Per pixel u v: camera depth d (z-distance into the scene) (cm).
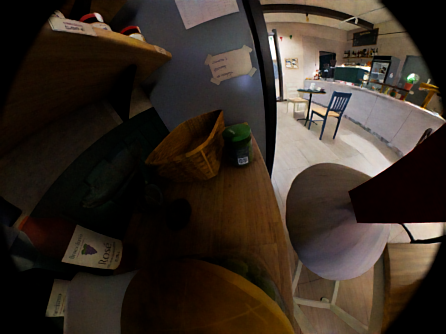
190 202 20.8
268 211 14.5
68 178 7.5
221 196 19.5
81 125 10.4
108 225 15.4
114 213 18.4
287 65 203.3
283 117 209.6
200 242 14.2
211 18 11.9
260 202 16.1
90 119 12.7
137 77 19.4
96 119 14.6
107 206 16.9
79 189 10.1
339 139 105.0
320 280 28.6
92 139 14.2
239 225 14.5
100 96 12.9
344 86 96.7
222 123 30.6
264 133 49.0
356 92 74.3
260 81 30.0
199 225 16.5
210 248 13.1
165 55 16.7
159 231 17.4
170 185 27.2
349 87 85.2
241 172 22.2
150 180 33.6
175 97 35.9
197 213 18.4
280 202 87.9
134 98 27.8
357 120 99.9
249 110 40.4
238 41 18.7
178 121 45.4
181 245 14.4
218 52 22.4
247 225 14.1
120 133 23.1
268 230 12.5
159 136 43.5
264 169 20.6
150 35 13.2
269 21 97.5
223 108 40.5
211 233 14.9
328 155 97.6
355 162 70.2
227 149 20.2
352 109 103.2
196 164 18.5
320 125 145.9
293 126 170.0
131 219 22.2
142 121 32.6
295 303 19.3
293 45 142.4
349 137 97.3
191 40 18.1
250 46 19.8
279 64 24.8
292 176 101.6
